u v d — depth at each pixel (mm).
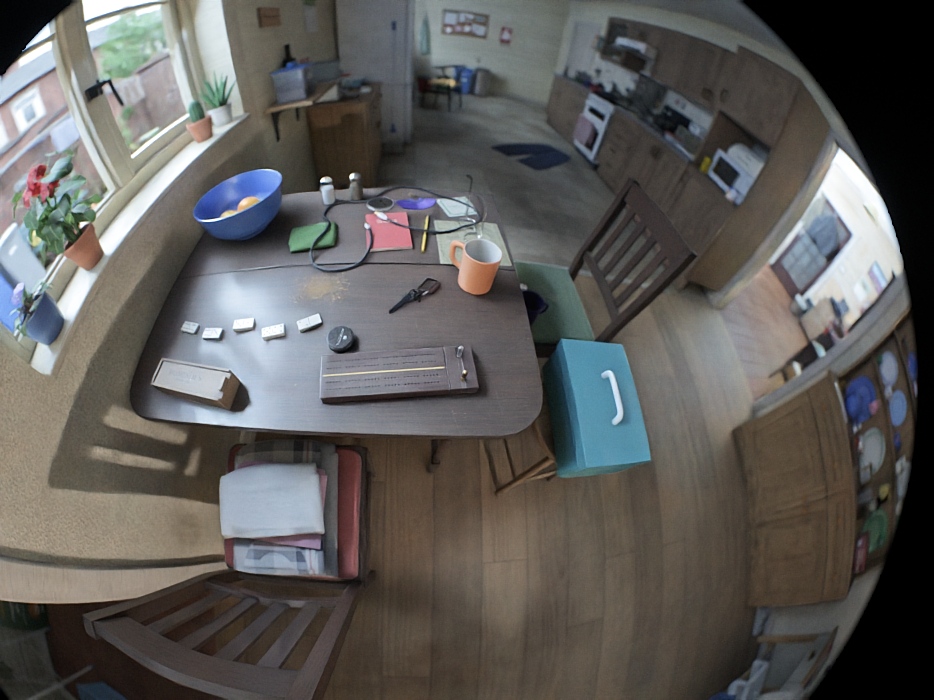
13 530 165
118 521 465
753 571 808
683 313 1665
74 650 548
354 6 1116
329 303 622
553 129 3199
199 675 200
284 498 629
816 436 568
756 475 1008
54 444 315
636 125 1616
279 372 551
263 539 615
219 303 626
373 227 721
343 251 693
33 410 267
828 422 485
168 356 565
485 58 3287
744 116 514
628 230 2054
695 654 699
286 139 1233
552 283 1071
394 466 1218
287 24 746
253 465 667
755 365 1513
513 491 1176
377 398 527
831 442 446
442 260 681
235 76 634
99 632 182
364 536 735
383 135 2379
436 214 766
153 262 590
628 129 1746
